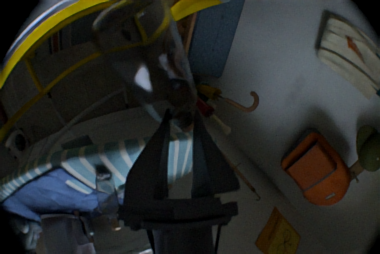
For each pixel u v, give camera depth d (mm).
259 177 590
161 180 62
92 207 142
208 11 241
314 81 222
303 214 332
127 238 206
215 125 942
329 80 147
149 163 54
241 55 500
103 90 543
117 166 138
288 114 407
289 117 407
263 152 607
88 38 192
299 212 366
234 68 587
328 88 168
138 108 859
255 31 336
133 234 230
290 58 276
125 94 690
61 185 56
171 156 227
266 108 513
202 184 70
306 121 325
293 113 380
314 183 202
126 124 688
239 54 507
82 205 111
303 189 246
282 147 482
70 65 212
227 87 699
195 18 271
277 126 484
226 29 361
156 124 771
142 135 647
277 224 328
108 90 576
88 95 465
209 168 60
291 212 380
